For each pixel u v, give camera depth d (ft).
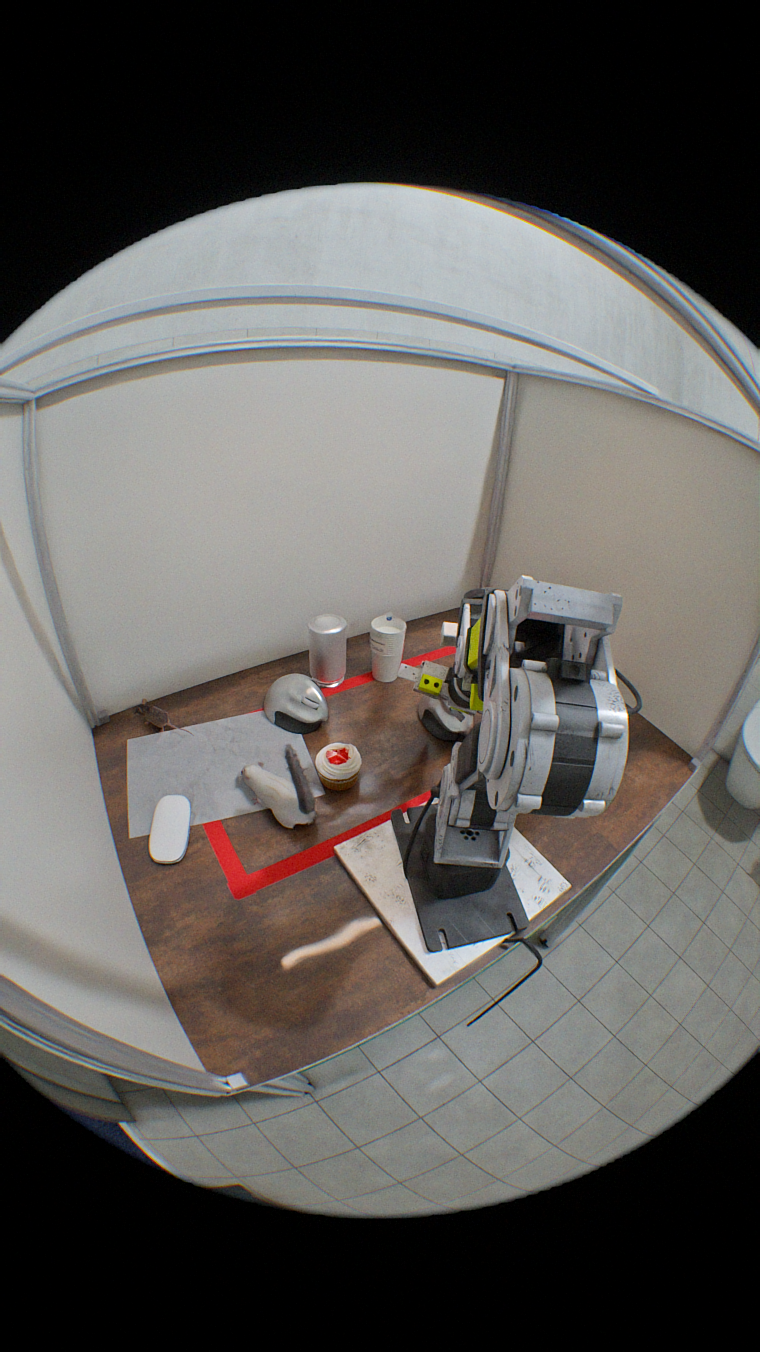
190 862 1.833
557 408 2.445
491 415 2.745
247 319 2.059
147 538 2.083
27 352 0.497
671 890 4.513
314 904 1.742
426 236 2.010
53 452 1.495
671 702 2.530
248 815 2.063
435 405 2.495
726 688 2.137
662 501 2.122
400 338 2.662
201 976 1.435
